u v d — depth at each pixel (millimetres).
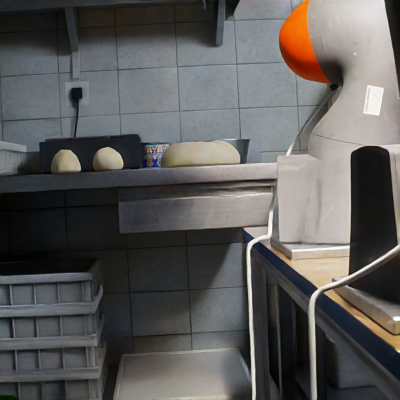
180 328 2913
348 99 1404
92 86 2867
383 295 814
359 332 805
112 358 2905
